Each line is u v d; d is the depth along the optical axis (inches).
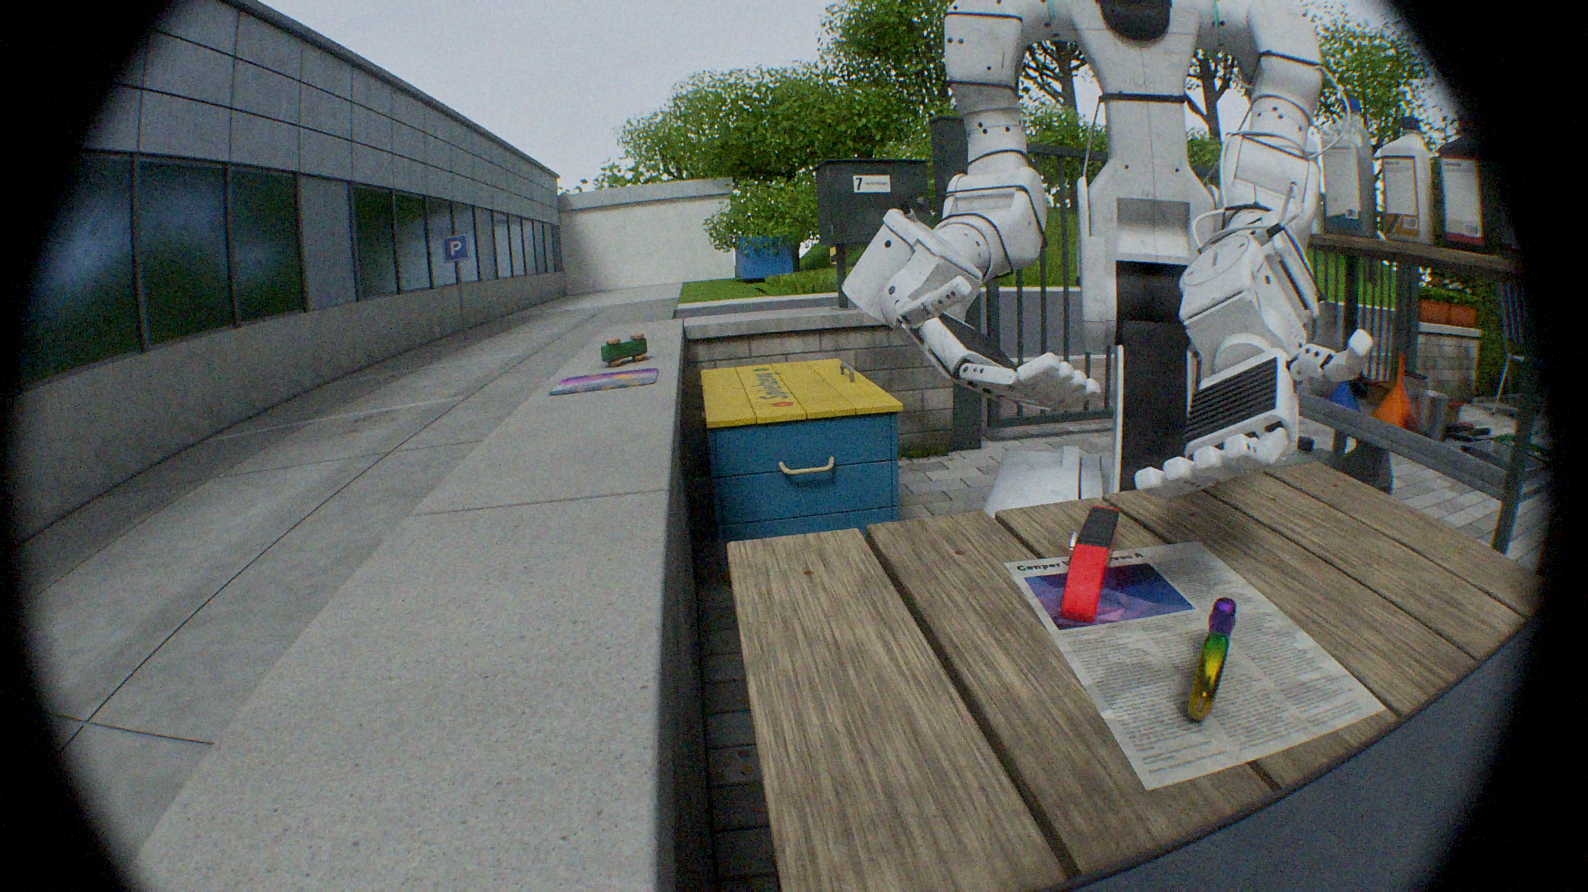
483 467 32.01
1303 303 17.09
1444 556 14.39
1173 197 30.58
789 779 11.20
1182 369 32.88
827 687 13.80
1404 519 17.40
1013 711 12.37
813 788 10.94
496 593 19.02
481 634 16.75
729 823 36.71
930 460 99.65
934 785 10.71
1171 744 10.56
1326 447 92.60
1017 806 9.93
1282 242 16.33
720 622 59.79
